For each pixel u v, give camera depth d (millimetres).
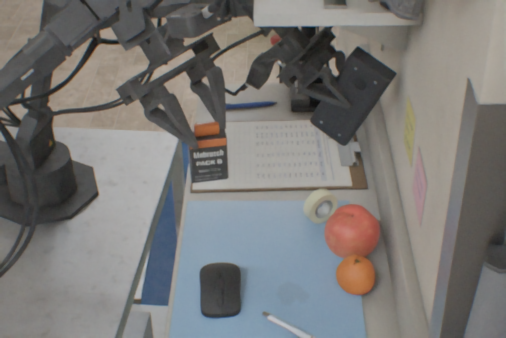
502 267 849
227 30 3850
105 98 3349
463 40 826
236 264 1250
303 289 1203
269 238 1299
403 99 1207
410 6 935
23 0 4167
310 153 1489
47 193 1529
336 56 1264
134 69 3549
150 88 976
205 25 930
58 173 1524
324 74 1218
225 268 1185
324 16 1050
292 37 1238
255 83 1302
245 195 1396
